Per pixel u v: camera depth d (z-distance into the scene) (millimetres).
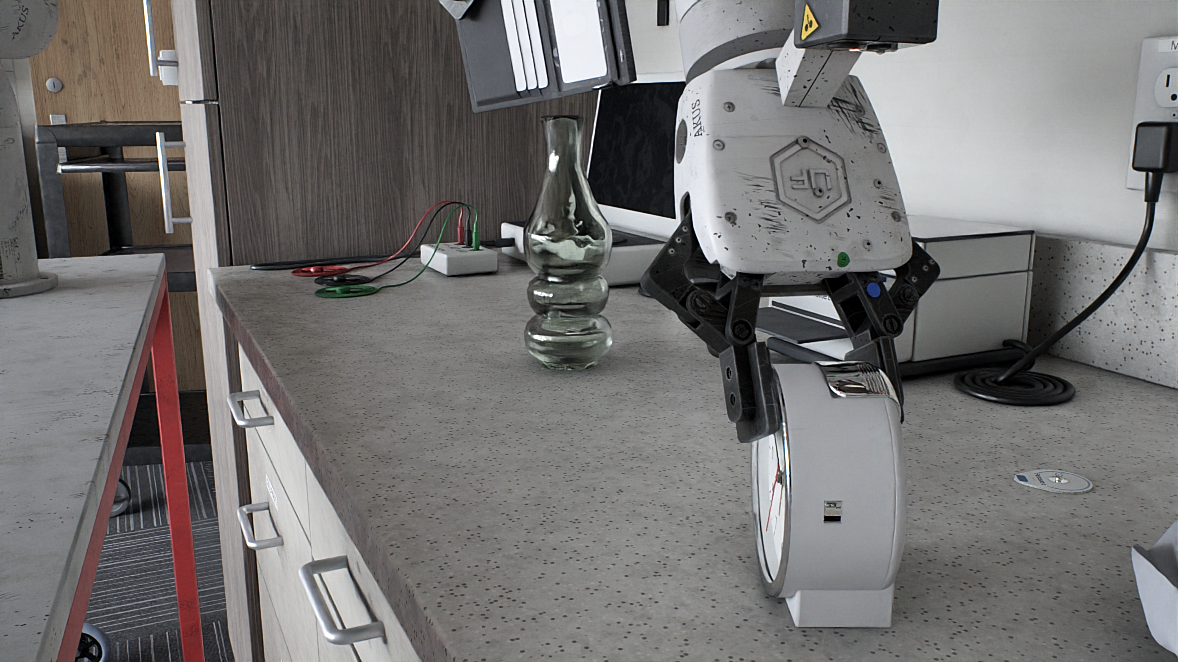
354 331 949
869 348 459
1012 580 452
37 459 508
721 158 445
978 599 434
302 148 1383
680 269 447
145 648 2097
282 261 1335
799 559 393
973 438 642
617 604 431
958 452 616
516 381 777
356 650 775
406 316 1015
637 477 577
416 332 944
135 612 2246
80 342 757
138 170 2523
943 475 578
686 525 511
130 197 3325
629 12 1492
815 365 429
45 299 925
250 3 1319
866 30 384
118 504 2763
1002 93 889
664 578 455
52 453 517
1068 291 824
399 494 553
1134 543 489
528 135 1521
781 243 439
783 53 447
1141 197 779
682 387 759
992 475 578
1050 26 838
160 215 3378
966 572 459
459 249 1274
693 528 508
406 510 532
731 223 436
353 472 587
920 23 390
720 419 682
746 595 439
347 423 676
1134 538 494
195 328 3501
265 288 1171
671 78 1241
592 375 793
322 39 1366
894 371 451
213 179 1344
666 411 700
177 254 2999
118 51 3225
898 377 460
